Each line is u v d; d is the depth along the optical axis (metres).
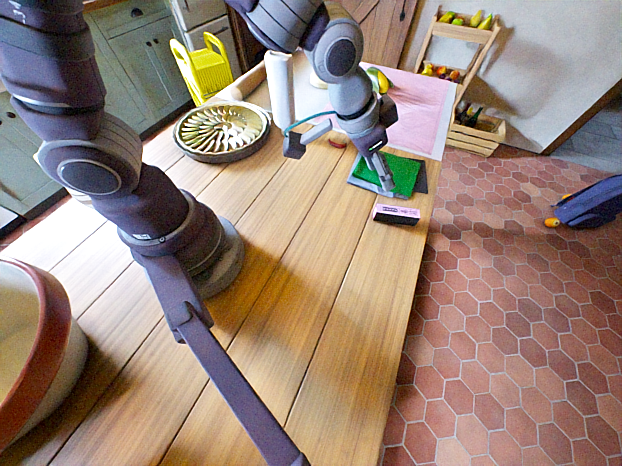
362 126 0.220
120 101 1.708
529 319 1.251
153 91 1.898
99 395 0.316
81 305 0.382
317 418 0.308
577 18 1.388
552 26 1.456
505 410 1.028
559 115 1.787
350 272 0.426
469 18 1.568
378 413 0.312
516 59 1.647
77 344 0.305
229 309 0.384
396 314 0.386
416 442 0.963
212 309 0.384
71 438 0.291
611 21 1.342
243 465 0.281
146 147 0.610
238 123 0.631
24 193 1.415
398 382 1.079
